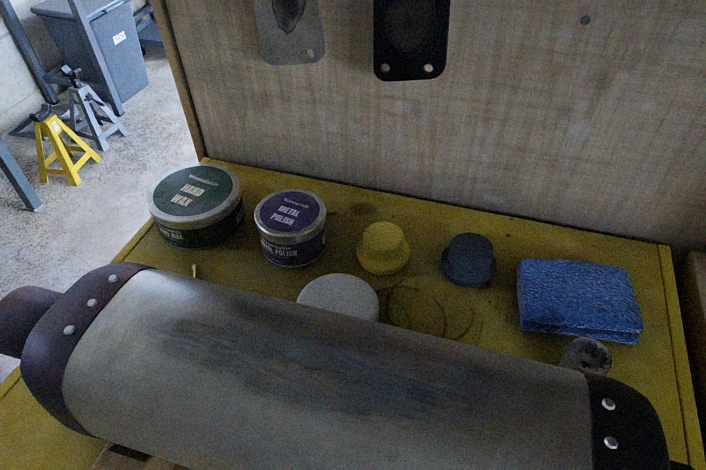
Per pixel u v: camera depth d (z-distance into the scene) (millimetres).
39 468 398
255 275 533
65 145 2167
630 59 449
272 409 279
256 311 325
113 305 330
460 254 499
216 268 541
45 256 1801
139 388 295
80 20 2125
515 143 542
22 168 2174
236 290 348
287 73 572
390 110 562
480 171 580
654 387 434
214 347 304
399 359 297
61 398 309
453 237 566
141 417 295
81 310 326
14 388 447
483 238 514
